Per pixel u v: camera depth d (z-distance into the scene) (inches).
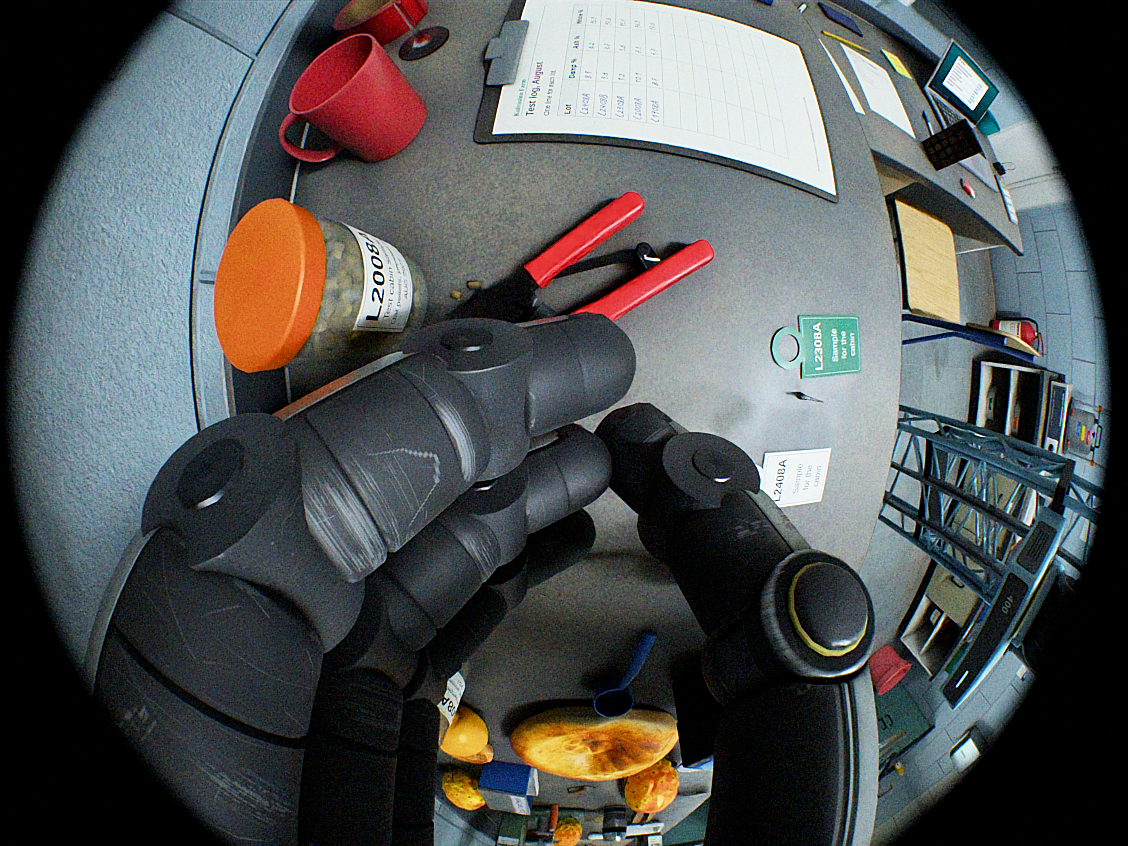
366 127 6.86
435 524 2.22
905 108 9.48
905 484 41.76
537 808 15.27
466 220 9.03
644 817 13.90
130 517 3.43
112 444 3.17
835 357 8.50
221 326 4.73
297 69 6.59
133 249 3.30
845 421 8.81
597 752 11.55
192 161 4.40
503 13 7.40
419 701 2.01
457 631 2.63
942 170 10.00
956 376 36.84
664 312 8.96
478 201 8.91
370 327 6.99
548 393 2.16
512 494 2.58
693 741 7.37
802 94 6.81
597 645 10.94
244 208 7.10
